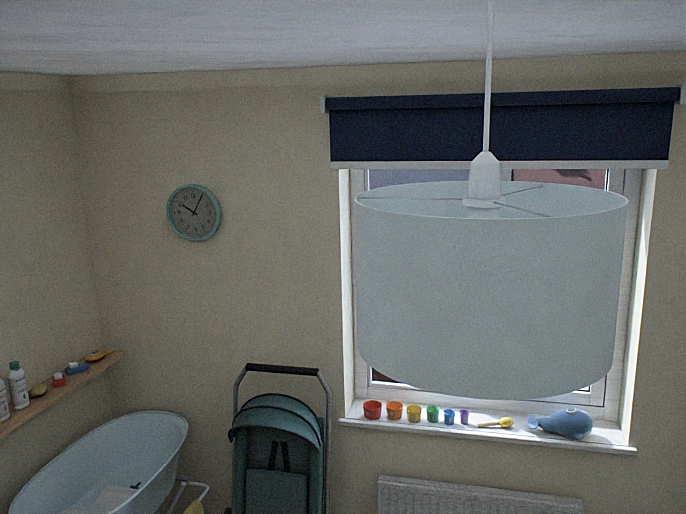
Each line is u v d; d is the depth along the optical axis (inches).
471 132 81.08
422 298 23.07
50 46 54.18
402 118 82.71
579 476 91.86
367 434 98.55
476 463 95.31
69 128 95.81
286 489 93.22
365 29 47.08
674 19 46.07
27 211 87.72
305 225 92.00
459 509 94.09
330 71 85.37
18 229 86.17
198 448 107.13
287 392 100.07
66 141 95.23
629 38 58.61
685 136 77.12
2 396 79.85
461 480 96.67
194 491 109.73
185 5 34.99
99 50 58.23
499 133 80.29
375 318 25.27
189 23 41.97
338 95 85.94
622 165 77.48
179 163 94.27
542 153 79.67
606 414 95.74
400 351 24.32
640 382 86.19
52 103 91.95
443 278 22.42
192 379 103.79
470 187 26.64
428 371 23.64
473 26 46.88
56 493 89.28
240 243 95.28
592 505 92.55
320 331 95.88
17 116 85.30
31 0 32.67
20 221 86.49
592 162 78.21
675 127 77.12
